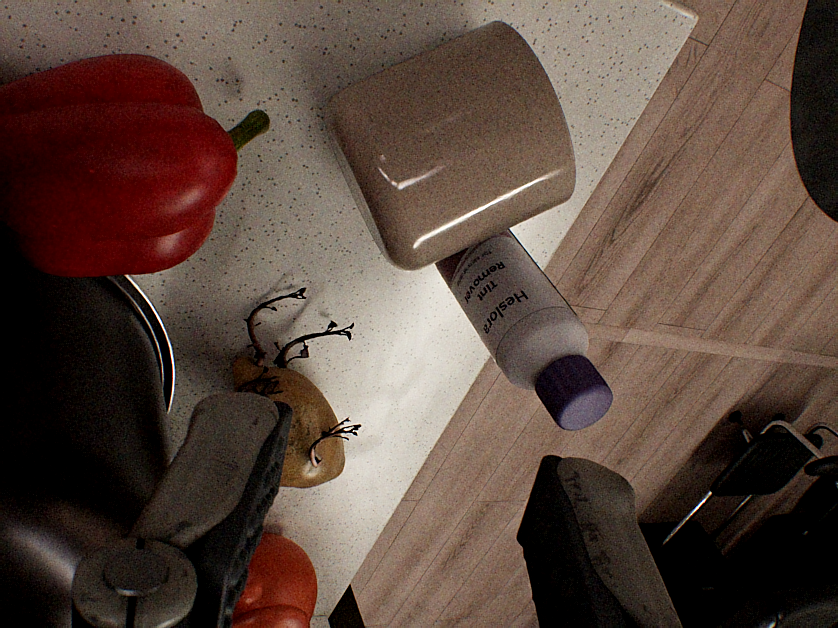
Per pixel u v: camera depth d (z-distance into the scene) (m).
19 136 0.249
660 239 1.848
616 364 2.119
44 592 0.231
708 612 2.599
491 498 2.343
